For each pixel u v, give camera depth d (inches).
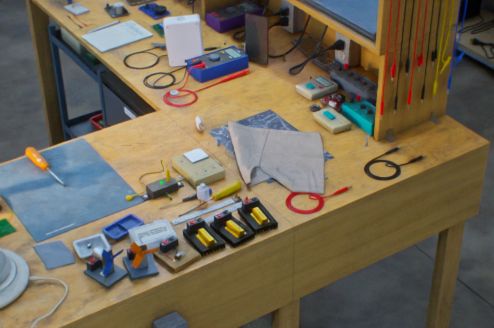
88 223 93.29
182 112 110.30
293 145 104.00
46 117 153.41
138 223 92.91
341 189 96.86
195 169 98.95
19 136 168.40
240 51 118.96
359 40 99.91
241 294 93.15
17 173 100.36
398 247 104.50
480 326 128.02
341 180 98.76
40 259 88.87
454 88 180.53
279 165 100.65
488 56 181.08
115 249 89.95
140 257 85.83
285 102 111.89
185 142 105.05
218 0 129.48
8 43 198.01
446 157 102.03
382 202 98.71
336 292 133.91
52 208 95.24
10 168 101.14
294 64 119.53
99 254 85.17
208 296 90.50
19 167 101.28
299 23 126.00
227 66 116.80
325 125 106.70
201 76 115.25
